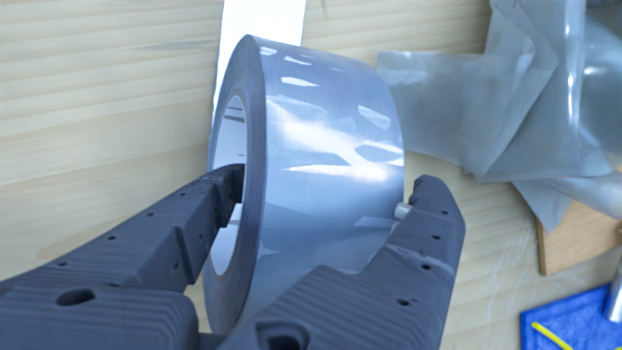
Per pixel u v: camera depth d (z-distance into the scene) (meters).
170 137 0.174
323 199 0.094
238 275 0.104
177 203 0.092
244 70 0.121
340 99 0.103
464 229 0.083
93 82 0.161
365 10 0.201
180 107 0.174
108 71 0.163
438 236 0.078
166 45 0.170
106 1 0.160
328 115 0.099
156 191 0.174
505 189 0.246
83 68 0.159
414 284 0.066
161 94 0.171
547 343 0.265
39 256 0.160
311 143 0.095
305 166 0.093
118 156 0.167
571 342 0.274
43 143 0.157
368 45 0.204
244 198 0.106
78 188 0.163
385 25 0.206
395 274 0.068
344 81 0.108
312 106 0.098
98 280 0.066
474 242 0.241
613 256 0.290
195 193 0.096
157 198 0.174
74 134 0.160
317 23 0.193
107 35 0.161
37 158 0.157
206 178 0.103
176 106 0.173
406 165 0.219
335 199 0.095
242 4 0.179
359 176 0.098
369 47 0.204
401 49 0.211
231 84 0.140
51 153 0.158
